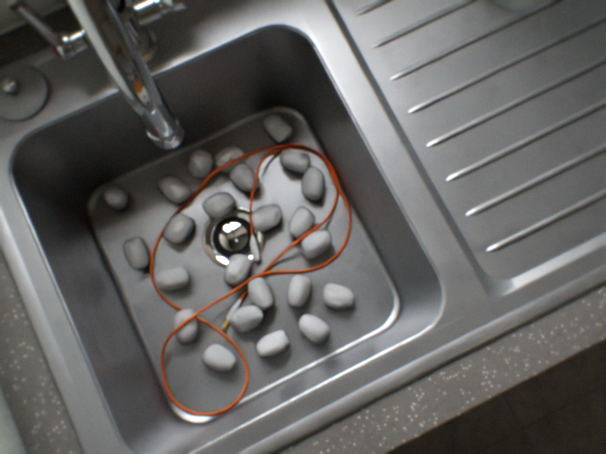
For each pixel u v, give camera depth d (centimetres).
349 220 80.7
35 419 59.0
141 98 36.6
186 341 75.8
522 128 64.8
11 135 64.3
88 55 66.0
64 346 60.1
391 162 63.5
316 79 71.0
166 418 72.7
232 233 80.4
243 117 83.2
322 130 78.7
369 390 58.9
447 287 61.0
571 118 64.7
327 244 77.8
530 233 62.5
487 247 62.4
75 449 58.5
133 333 76.5
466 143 64.5
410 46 66.7
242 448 58.1
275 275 79.7
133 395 66.7
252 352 77.8
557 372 148.3
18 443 57.9
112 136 72.3
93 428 58.6
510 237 62.4
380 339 71.9
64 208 74.5
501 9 67.5
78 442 58.6
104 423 58.7
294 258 80.1
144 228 81.0
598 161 64.1
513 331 60.3
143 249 77.8
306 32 66.4
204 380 77.2
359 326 78.3
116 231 80.9
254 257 79.1
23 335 60.6
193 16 66.8
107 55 33.7
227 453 58.1
